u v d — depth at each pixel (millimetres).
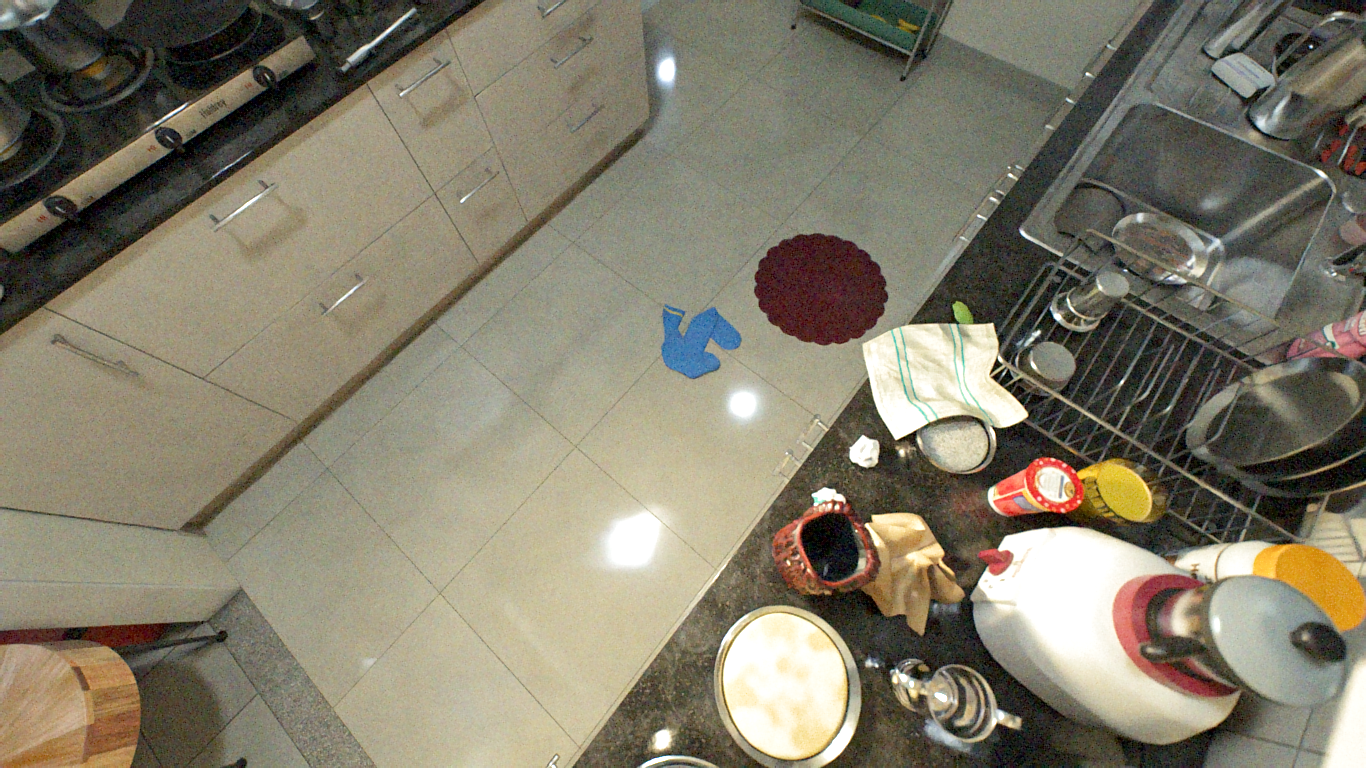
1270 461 678
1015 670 640
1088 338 857
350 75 1198
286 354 1494
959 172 2100
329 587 1577
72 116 1062
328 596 1567
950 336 852
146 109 1060
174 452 1407
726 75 2383
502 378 1828
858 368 1783
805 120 2250
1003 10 2081
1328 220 923
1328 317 850
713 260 1984
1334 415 618
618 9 1687
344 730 1428
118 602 1269
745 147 2204
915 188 2077
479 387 1818
